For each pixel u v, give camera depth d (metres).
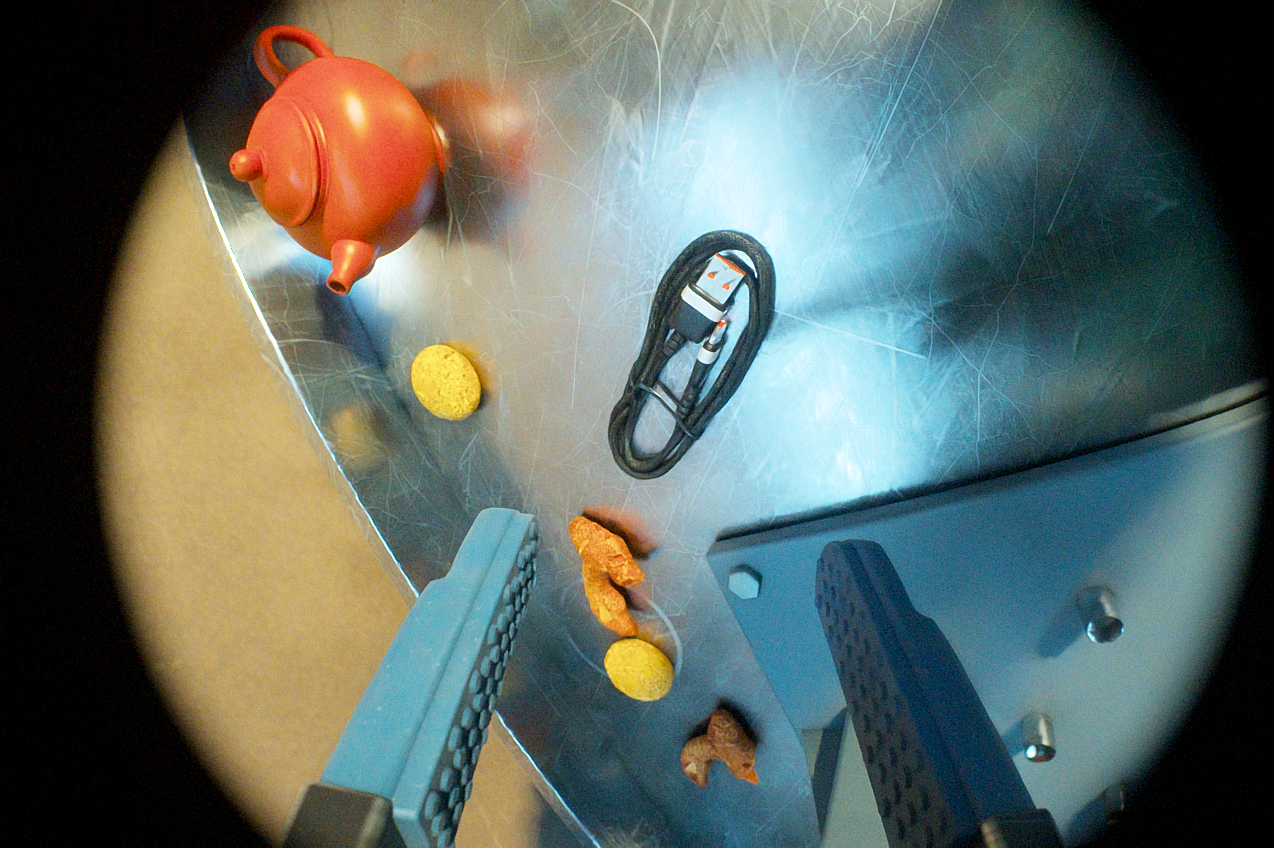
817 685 0.217
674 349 0.190
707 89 0.159
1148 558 0.145
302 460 0.256
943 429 0.170
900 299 0.160
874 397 0.175
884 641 0.078
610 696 0.300
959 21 0.126
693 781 0.280
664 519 0.232
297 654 0.225
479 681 0.067
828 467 0.191
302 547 0.243
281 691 0.214
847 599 0.092
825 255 0.165
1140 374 0.139
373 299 0.257
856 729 0.081
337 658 0.240
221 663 0.196
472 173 0.206
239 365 0.241
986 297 0.150
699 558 0.233
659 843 0.324
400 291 0.247
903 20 0.131
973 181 0.140
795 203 0.162
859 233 0.158
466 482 0.279
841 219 0.159
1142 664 0.156
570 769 0.289
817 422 0.187
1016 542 0.161
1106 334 0.140
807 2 0.139
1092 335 0.141
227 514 0.219
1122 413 0.145
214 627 0.199
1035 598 0.165
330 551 0.254
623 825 0.305
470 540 0.087
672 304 0.188
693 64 0.158
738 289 0.180
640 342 0.204
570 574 0.272
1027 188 0.135
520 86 0.183
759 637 0.220
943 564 0.174
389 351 0.266
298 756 0.209
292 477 0.249
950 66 0.131
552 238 0.202
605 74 0.170
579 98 0.177
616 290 0.199
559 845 0.303
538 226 0.203
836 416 0.183
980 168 0.138
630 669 0.260
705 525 0.224
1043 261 0.140
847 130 0.148
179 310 0.221
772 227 0.168
